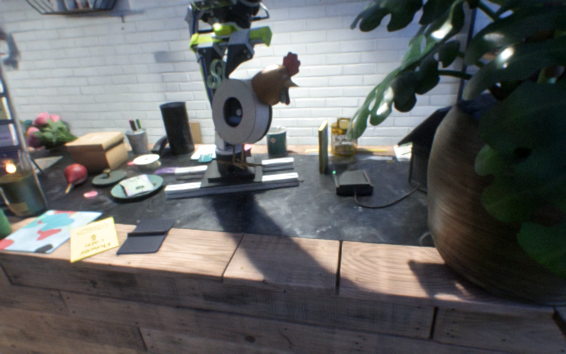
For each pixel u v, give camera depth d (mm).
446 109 704
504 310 521
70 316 874
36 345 987
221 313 727
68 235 787
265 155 1197
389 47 1726
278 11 1761
